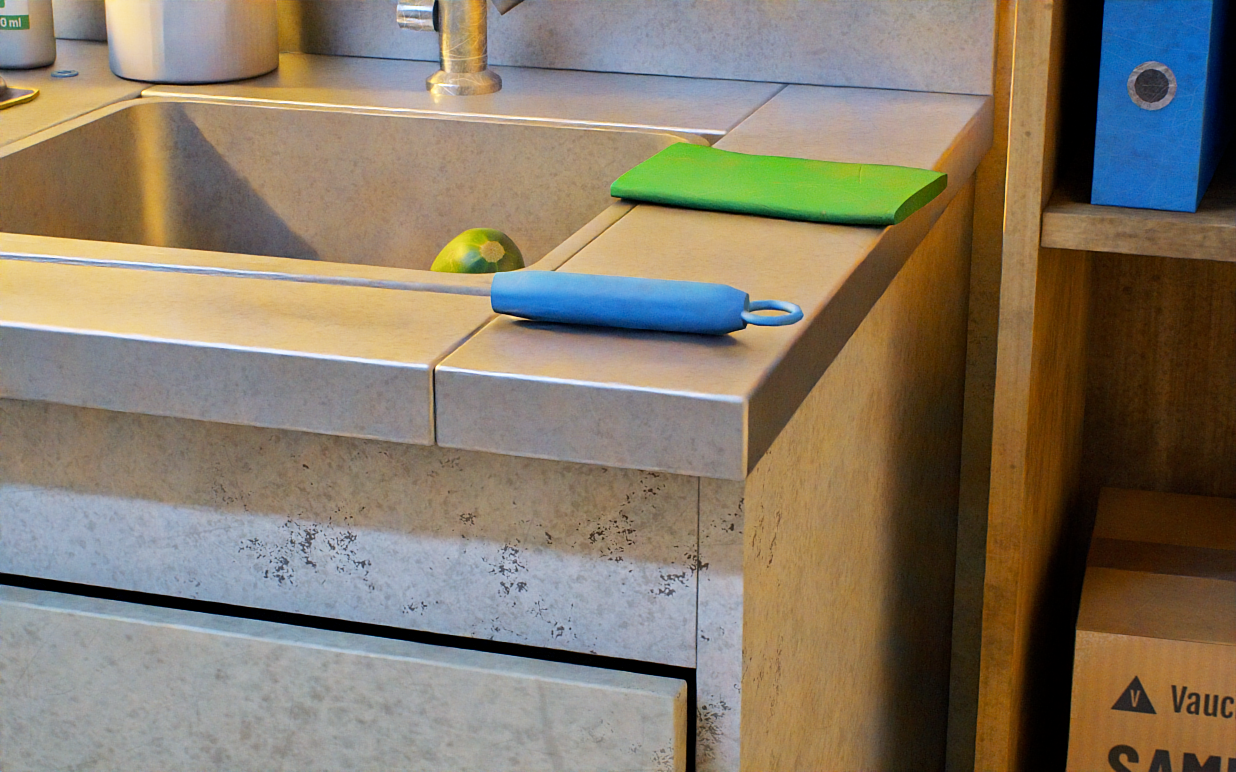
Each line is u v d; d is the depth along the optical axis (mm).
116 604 1056
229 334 972
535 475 978
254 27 1487
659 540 970
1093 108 1364
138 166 1434
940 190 1204
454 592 1007
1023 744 1329
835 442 1121
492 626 1006
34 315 998
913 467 1351
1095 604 1283
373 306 1011
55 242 1116
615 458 920
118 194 1414
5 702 1076
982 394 1518
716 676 980
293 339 965
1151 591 1300
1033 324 1183
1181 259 1443
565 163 1370
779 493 1012
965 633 1572
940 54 1444
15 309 1006
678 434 909
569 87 1469
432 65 1539
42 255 1042
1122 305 1462
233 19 1473
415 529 1004
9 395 1000
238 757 1045
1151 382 1471
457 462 988
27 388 996
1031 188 1162
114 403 985
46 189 1337
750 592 976
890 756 1371
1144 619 1264
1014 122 1155
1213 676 1242
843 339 1064
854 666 1228
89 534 1057
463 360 938
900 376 1279
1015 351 1189
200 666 1037
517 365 932
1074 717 1269
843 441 1140
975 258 1493
